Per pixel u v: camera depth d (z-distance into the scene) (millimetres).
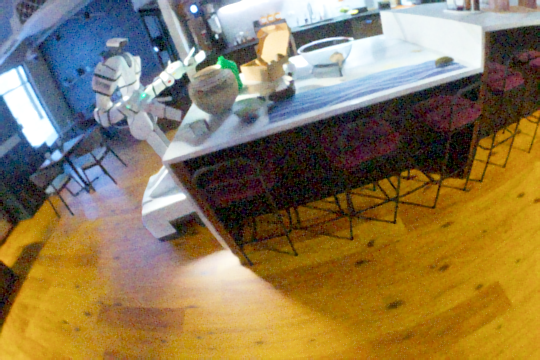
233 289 1248
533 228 774
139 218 2079
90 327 1077
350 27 3304
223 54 3406
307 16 3777
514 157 1223
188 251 1593
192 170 1157
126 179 2864
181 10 3137
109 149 2990
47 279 1529
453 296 779
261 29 1717
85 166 2636
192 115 1456
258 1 3602
